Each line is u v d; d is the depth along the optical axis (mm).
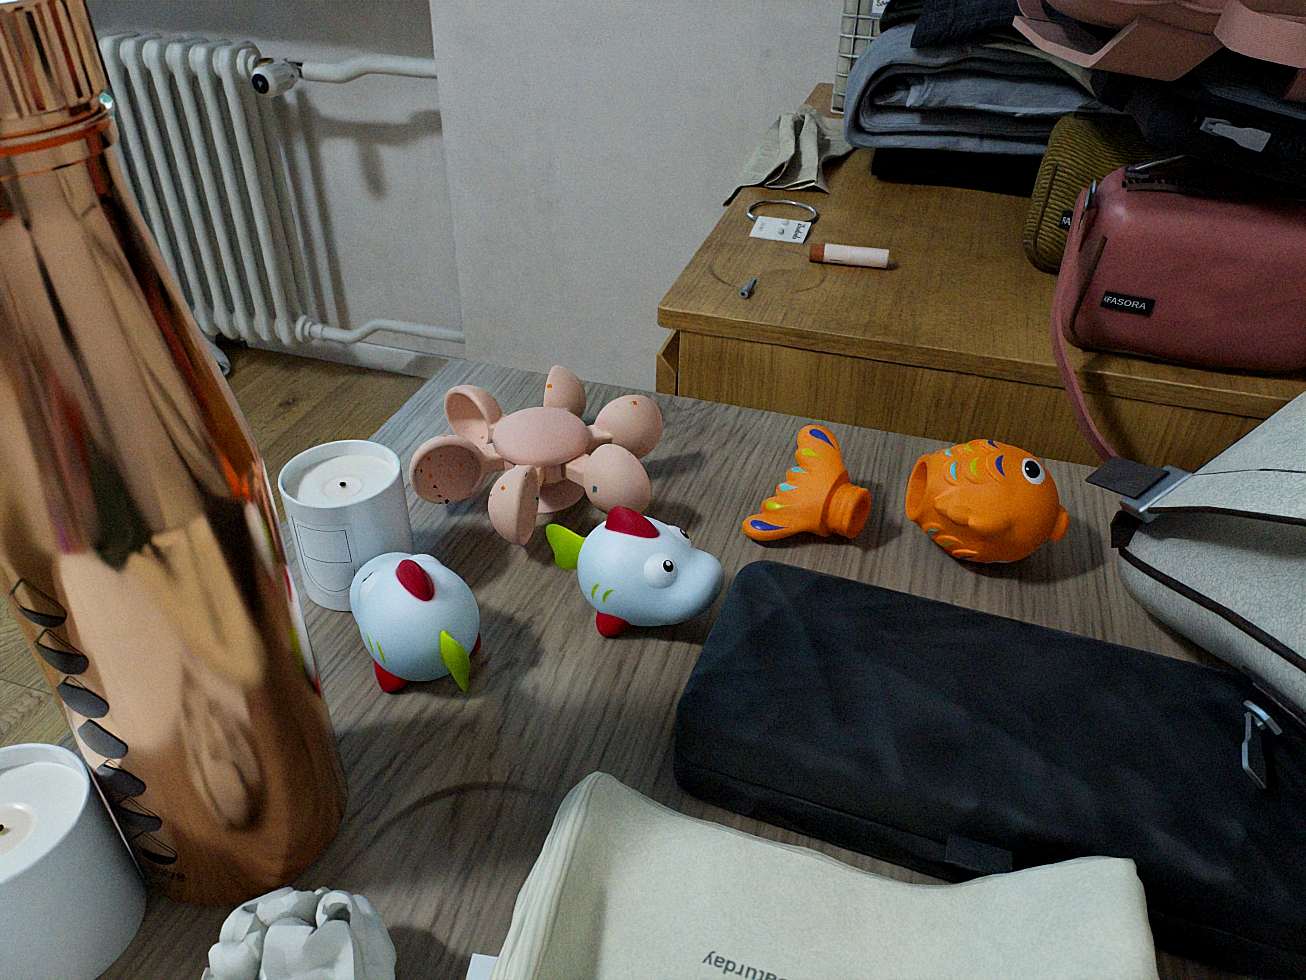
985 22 907
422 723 415
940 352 712
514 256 1743
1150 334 674
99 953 321
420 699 426
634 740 409
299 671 321
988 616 407
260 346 2349
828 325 739
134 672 274
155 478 250
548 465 517
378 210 2045
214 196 1909
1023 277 820
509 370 674
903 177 1009
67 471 239
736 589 420
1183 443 696
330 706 423
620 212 1633
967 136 996
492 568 500
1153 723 360
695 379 792
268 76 1660
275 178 1931
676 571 438
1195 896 314
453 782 391
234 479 271
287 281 2019
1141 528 446
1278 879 308
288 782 329
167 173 1915
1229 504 354
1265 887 307
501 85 1573
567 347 1817
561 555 470
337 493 458
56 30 205
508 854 364
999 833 330
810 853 354
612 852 354
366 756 401
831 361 745
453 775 394
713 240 880
